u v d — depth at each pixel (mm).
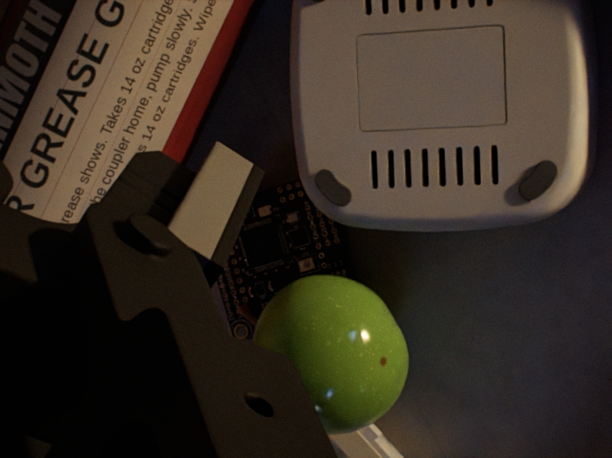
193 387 106
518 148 336
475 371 373
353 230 381
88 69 343
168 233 136
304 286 352
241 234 385
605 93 361
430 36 341
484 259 371
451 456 375
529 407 369
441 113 341
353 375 343
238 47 364
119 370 116
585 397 365
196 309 129
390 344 349
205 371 109
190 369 108
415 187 344
